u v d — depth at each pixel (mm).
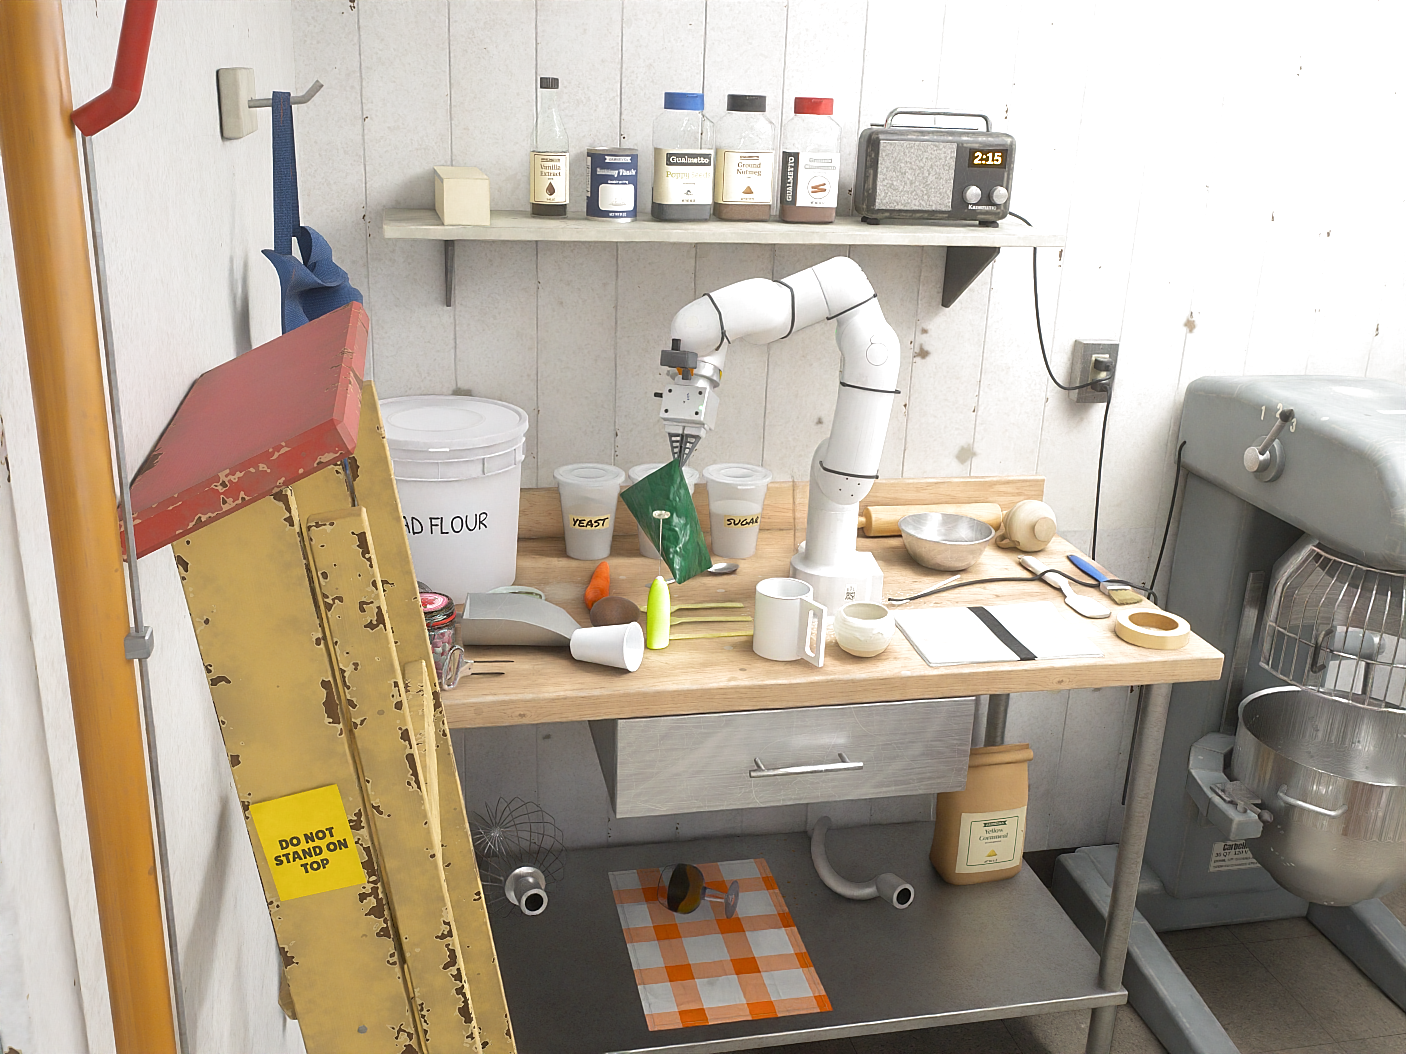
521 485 2396
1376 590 2202
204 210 1087
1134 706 2846
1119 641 2063
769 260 2356
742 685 1872
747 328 1920
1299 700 2574
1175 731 2705
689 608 2122
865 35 2264
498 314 2287
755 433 2458
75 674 524
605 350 2347
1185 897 2746
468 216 1994
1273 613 2324
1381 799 2231
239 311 1294
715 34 2210
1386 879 2298
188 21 1037
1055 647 2022
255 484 689
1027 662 1975
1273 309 2601
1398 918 2901
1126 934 2243
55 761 588
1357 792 2237
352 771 767
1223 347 2605
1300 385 2391
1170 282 2535
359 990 807
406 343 2270
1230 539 2503
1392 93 2503
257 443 712
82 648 519
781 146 2294
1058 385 2461
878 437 1928
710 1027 2155
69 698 616
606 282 2308
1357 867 2285
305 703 748
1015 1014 2241
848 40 2259
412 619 1094
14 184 462
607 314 2327
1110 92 2386
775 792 1953
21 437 554
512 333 2303
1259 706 2547
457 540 2061
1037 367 2535
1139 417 2617
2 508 485
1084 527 2673
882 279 2412
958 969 2321
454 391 2314
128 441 764
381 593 743
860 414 1909
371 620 743
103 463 504
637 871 2563
